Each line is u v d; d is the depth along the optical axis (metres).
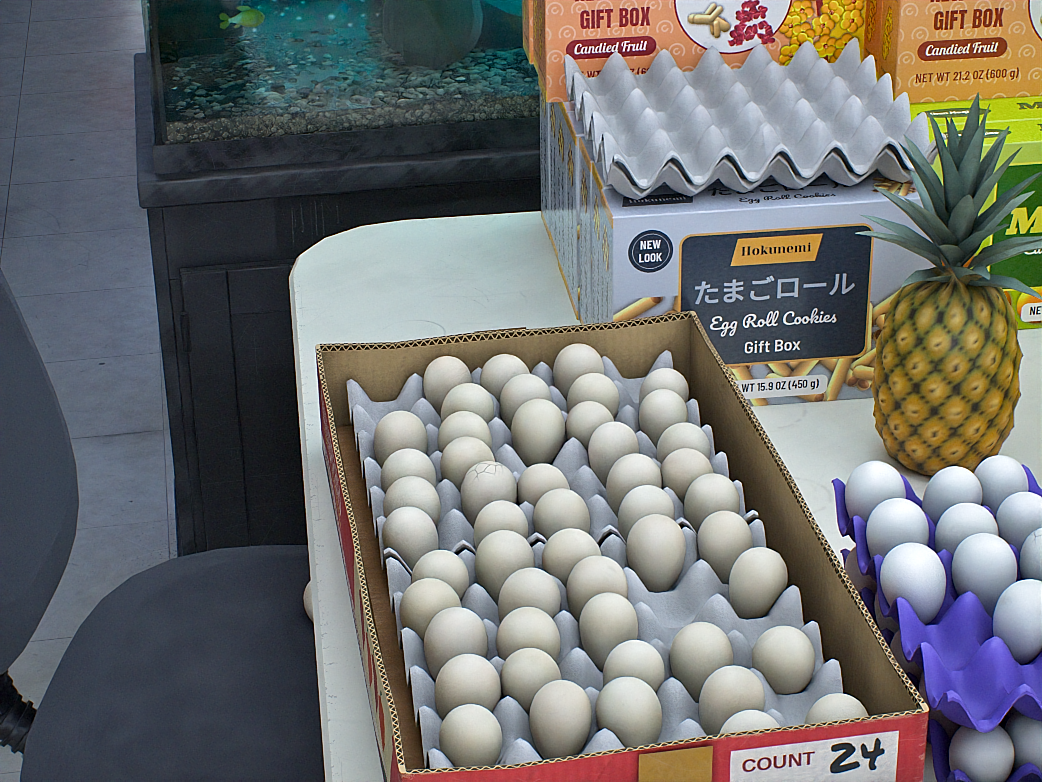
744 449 1.783
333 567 1.746
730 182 1.916
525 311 2.188
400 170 2.544
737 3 2.140
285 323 2.600
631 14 2.131
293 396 2.646
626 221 1.888
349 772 1.499
